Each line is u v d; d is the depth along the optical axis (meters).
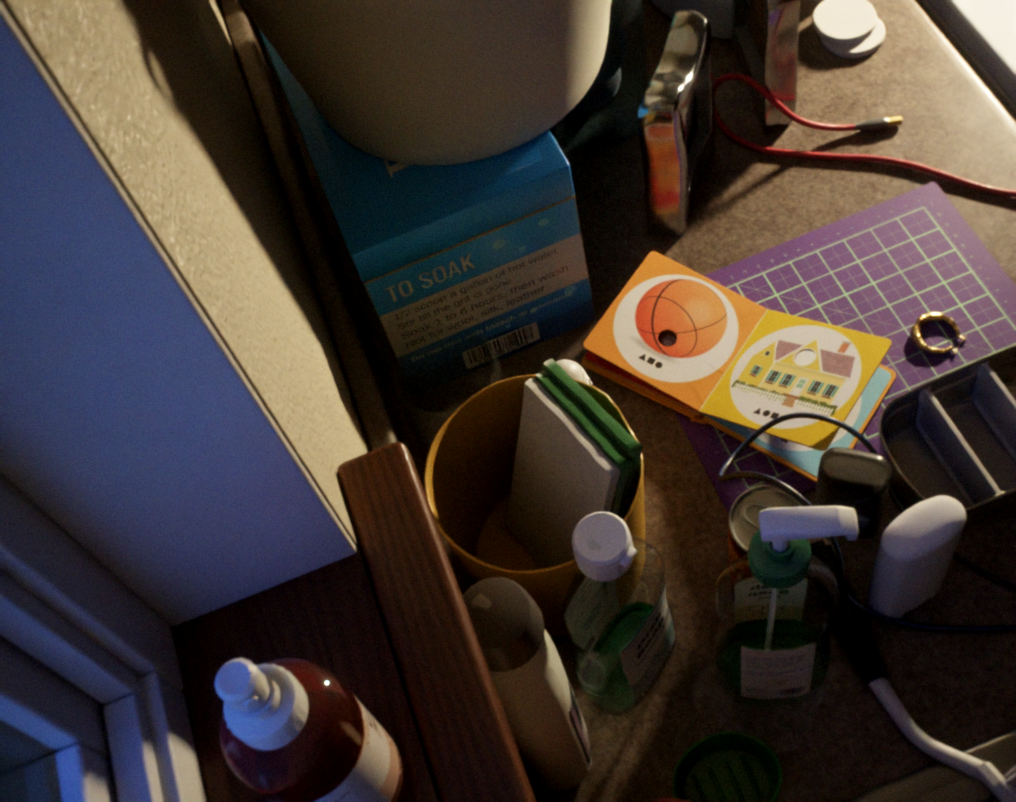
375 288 0.908
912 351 0.981
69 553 0.502
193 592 0.582
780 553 0.673
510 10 0.759
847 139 1.105
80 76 0.375
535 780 0.859
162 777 0.529
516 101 0.846
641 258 1.075
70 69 0.364
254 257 0.654
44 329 0.408
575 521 0.853
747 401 0.952
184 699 0.580
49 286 0.394
